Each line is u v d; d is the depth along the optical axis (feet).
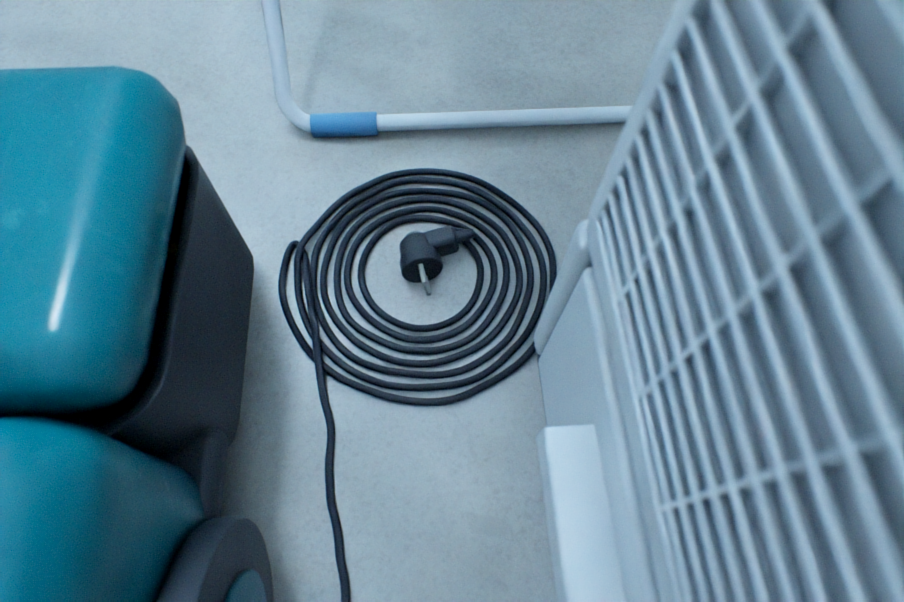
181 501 0.992
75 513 0.710
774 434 0.410
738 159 0.431
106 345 0.819
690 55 0.535
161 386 0.968
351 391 1.476
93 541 0.728
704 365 0.511
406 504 1.355
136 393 1.353
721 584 0.496
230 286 1.322
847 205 0.324
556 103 1.935
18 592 0.639
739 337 0.443
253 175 1.780
